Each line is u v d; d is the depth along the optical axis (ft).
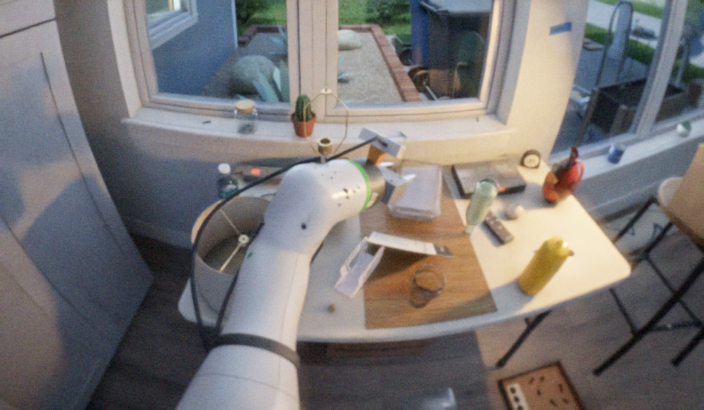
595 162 3.005
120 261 2.483
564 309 1.854
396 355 2.016
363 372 1.878
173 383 1.663
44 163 1.884
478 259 1.669
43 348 1.068
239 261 1.949
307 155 3.208
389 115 3.394
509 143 2.939
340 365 2.008
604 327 1.381
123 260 2.540
